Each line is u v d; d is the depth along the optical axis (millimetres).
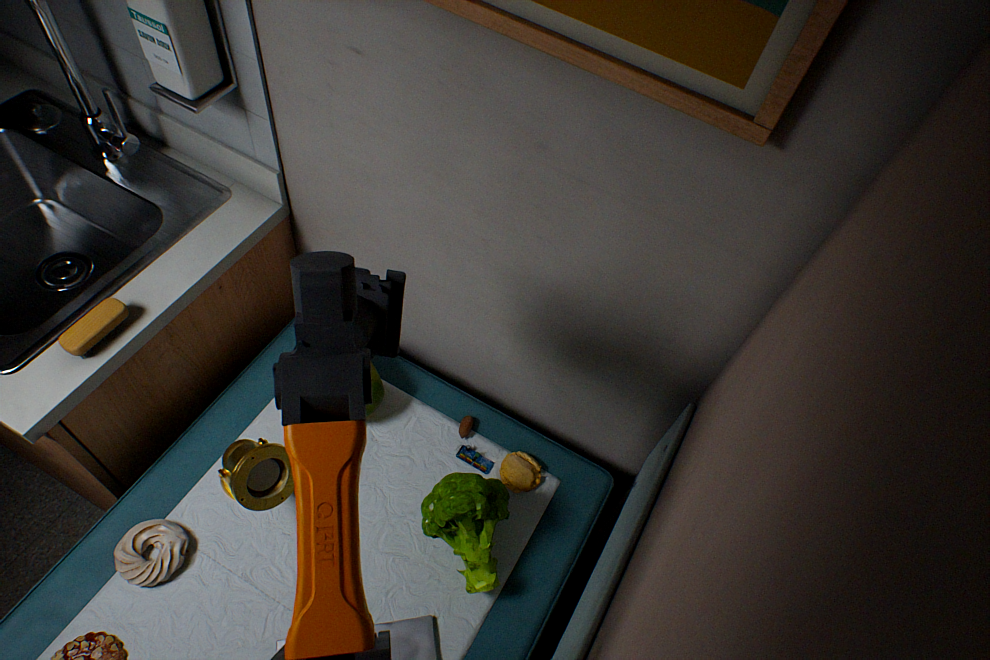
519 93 725
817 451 371
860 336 403
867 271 461
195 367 1116
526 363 1117
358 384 552
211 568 965
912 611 212
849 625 244
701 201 709
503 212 876
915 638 204
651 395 1007
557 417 1196
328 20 784
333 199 1049
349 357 567
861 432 325
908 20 499
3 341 906
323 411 552
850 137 582
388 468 1083
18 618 901
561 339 1018
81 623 906
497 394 1245
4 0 1088
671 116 654
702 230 736
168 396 1087
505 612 981
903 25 503
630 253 816
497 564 1018
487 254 957
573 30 628
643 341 925
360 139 912
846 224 605
